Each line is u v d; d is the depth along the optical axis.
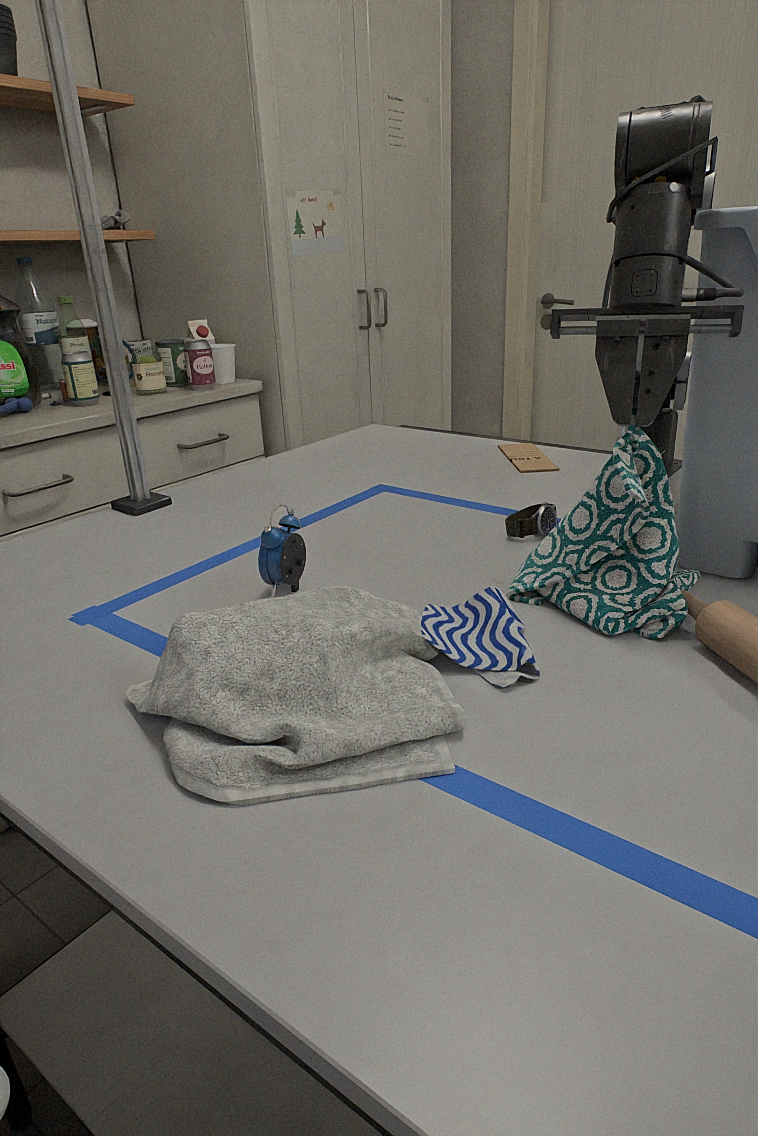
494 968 0.341
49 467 1.481
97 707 0.554
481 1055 0.304
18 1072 1.156
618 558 0.660
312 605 0.576
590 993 0.327
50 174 1.839
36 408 1.614
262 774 0.466
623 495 0.635
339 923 0.367
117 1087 0.913
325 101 1.748
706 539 0.721
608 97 2.178
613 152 2.222
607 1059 0.301
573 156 2.296
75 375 1.581
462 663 0.579
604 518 0.647
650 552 0.638
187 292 1.949
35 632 0.672
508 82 2.262
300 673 0.509
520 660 0.569
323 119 1.756
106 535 0.907
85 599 0.735
